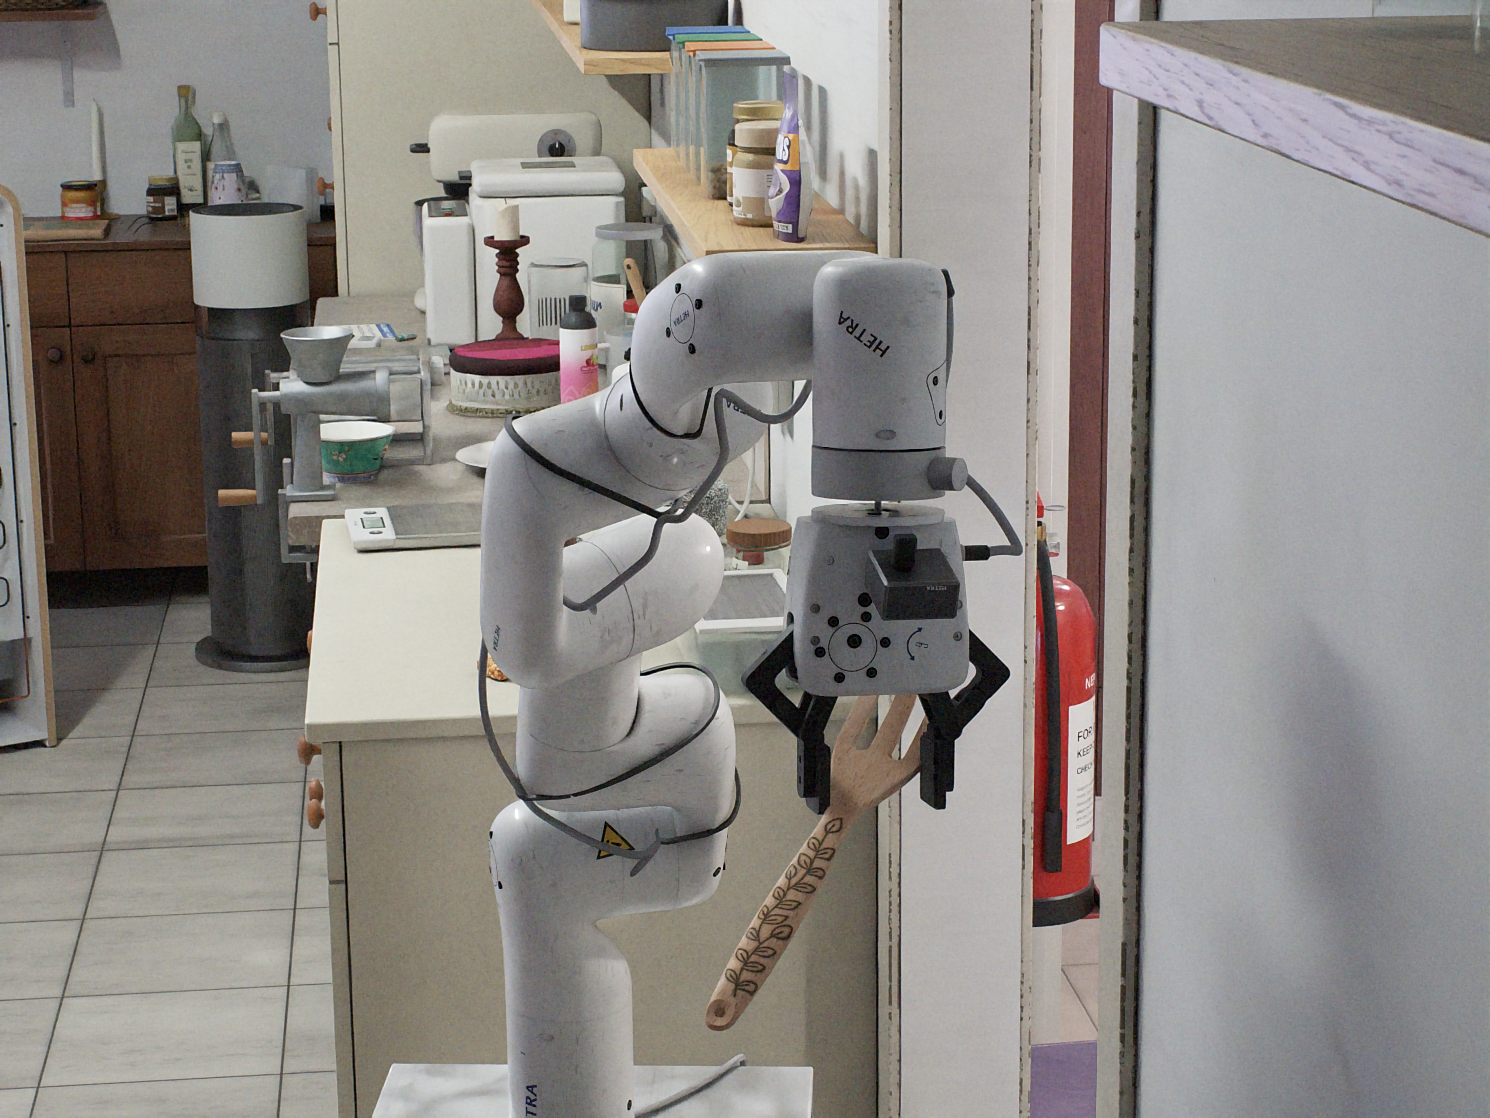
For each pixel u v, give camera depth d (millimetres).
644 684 2224
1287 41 978
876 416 1702
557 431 1960
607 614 2030
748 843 3167
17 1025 4664
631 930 3174
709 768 2214
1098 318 5210
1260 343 1693
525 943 2273
